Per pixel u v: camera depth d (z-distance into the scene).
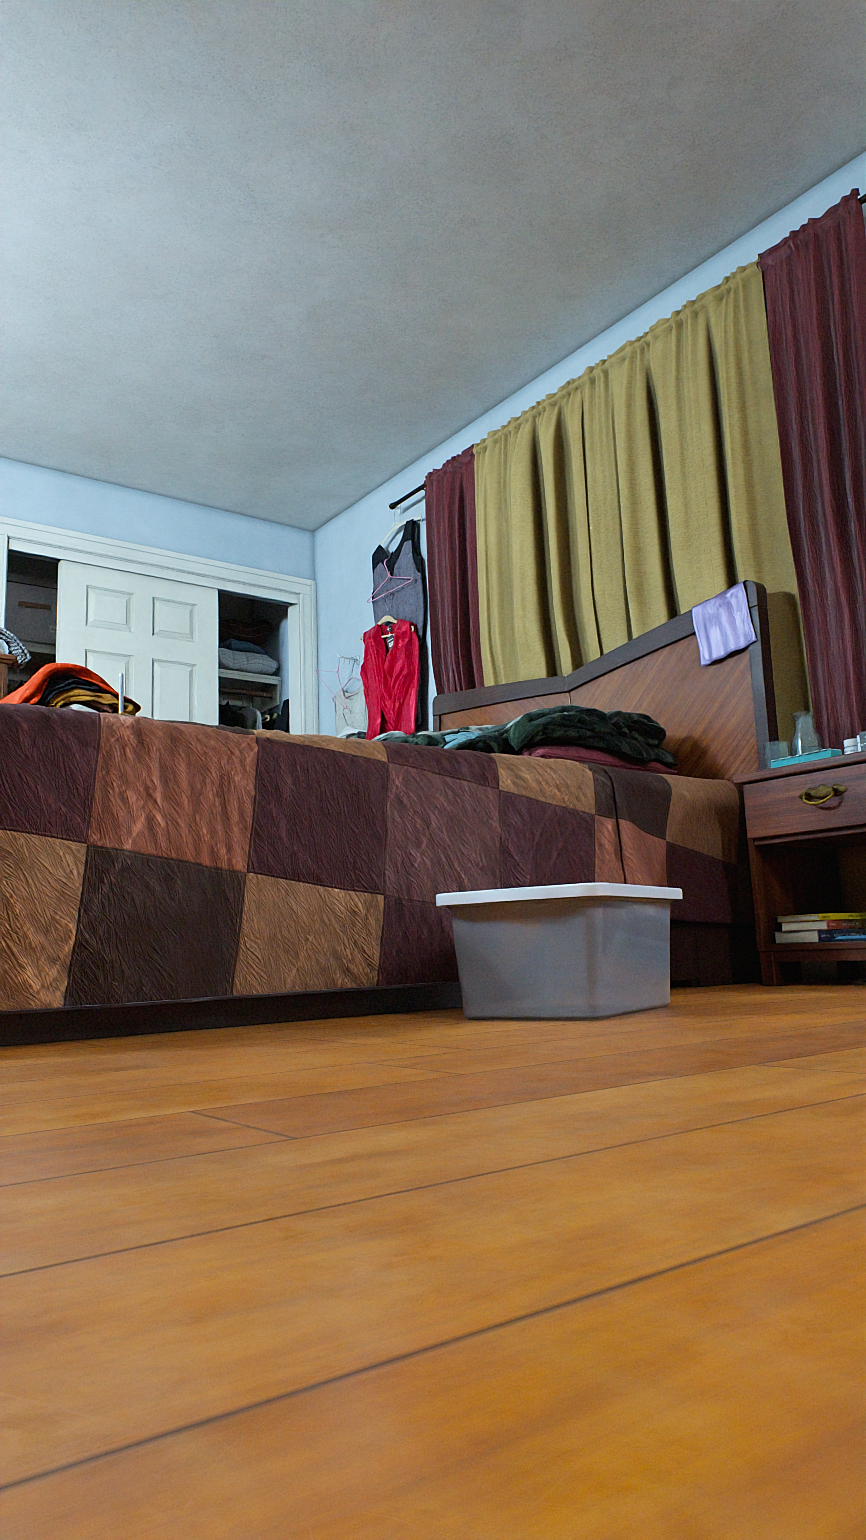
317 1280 0.420
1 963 1.658
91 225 3.249
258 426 4.527
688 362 3.422
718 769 3.085
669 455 3.432
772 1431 0.277
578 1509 0.243
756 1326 0.352
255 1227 0.506
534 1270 0.422
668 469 3.428
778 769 2.643
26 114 2.815
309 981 1.994
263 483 5.076
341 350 3.979
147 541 5.080
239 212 3.218
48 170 3.016
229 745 1.997
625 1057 1.173
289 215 3.240
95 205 3.164
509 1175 0.597
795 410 3.076
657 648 3.312
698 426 3.360
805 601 3.024
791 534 3.047
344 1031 1.718
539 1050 1.288
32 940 1.677
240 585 5.357
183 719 5.063
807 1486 0.249
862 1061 1.052
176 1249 0.473
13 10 2.506
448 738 3.157
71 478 4.897
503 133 2.947
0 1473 0.271
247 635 5.849
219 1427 0.293
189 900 1.857
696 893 2.765
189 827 1.898
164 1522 0.244
